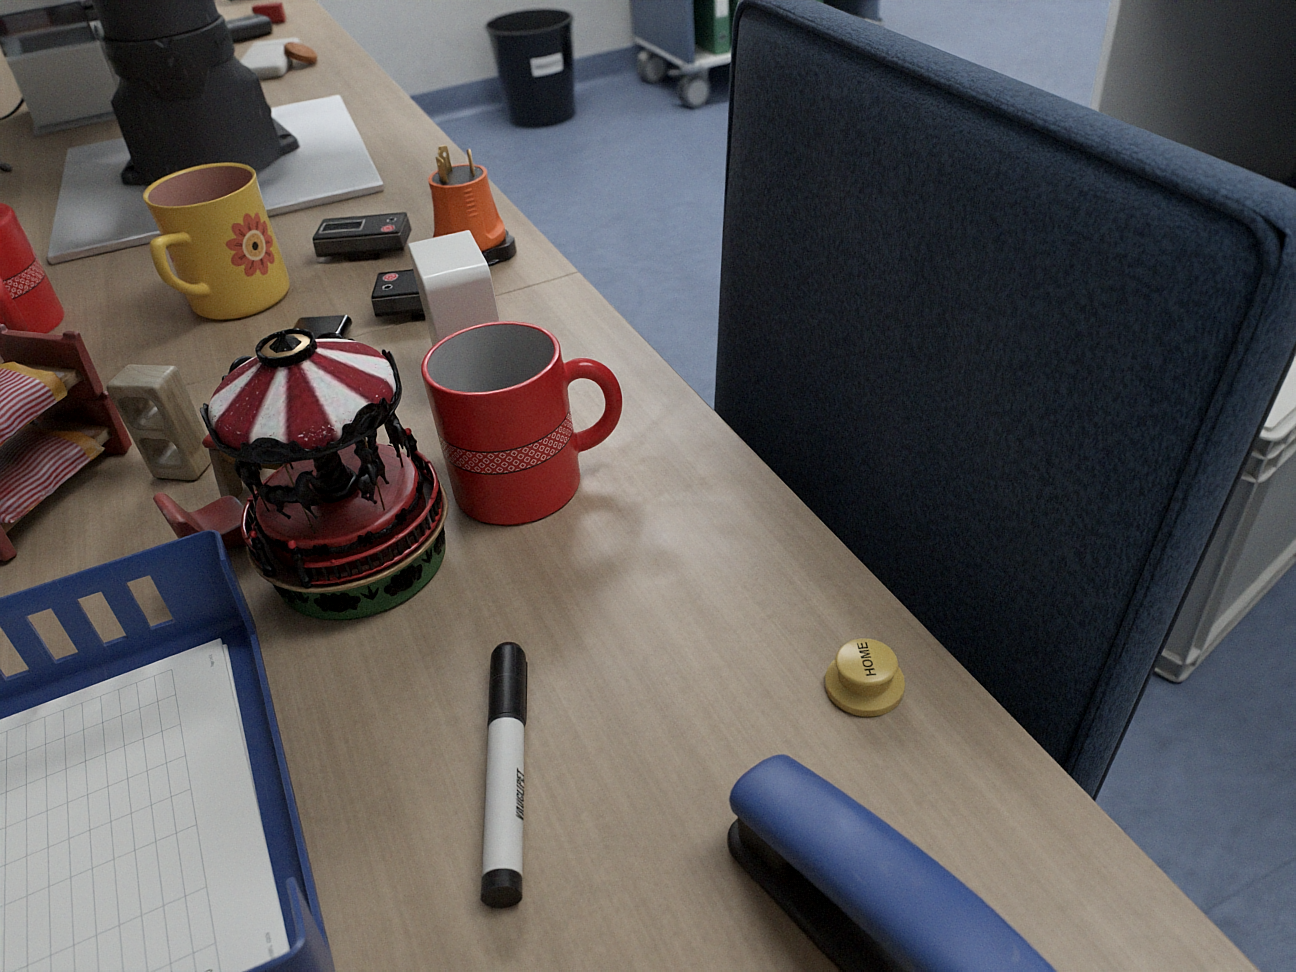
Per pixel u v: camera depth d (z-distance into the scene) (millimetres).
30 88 1242
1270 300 359
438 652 531
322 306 843
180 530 572
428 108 3419
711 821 441
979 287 486
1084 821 426
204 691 512
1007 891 405
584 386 716
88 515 648
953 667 495
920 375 557
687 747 472
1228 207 364
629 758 470
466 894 424
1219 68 2259
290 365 490
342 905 425
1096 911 396
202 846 442
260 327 824
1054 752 529
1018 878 409
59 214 1022
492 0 3317
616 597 552
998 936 332
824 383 654
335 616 551
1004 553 520
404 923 416
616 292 2408
